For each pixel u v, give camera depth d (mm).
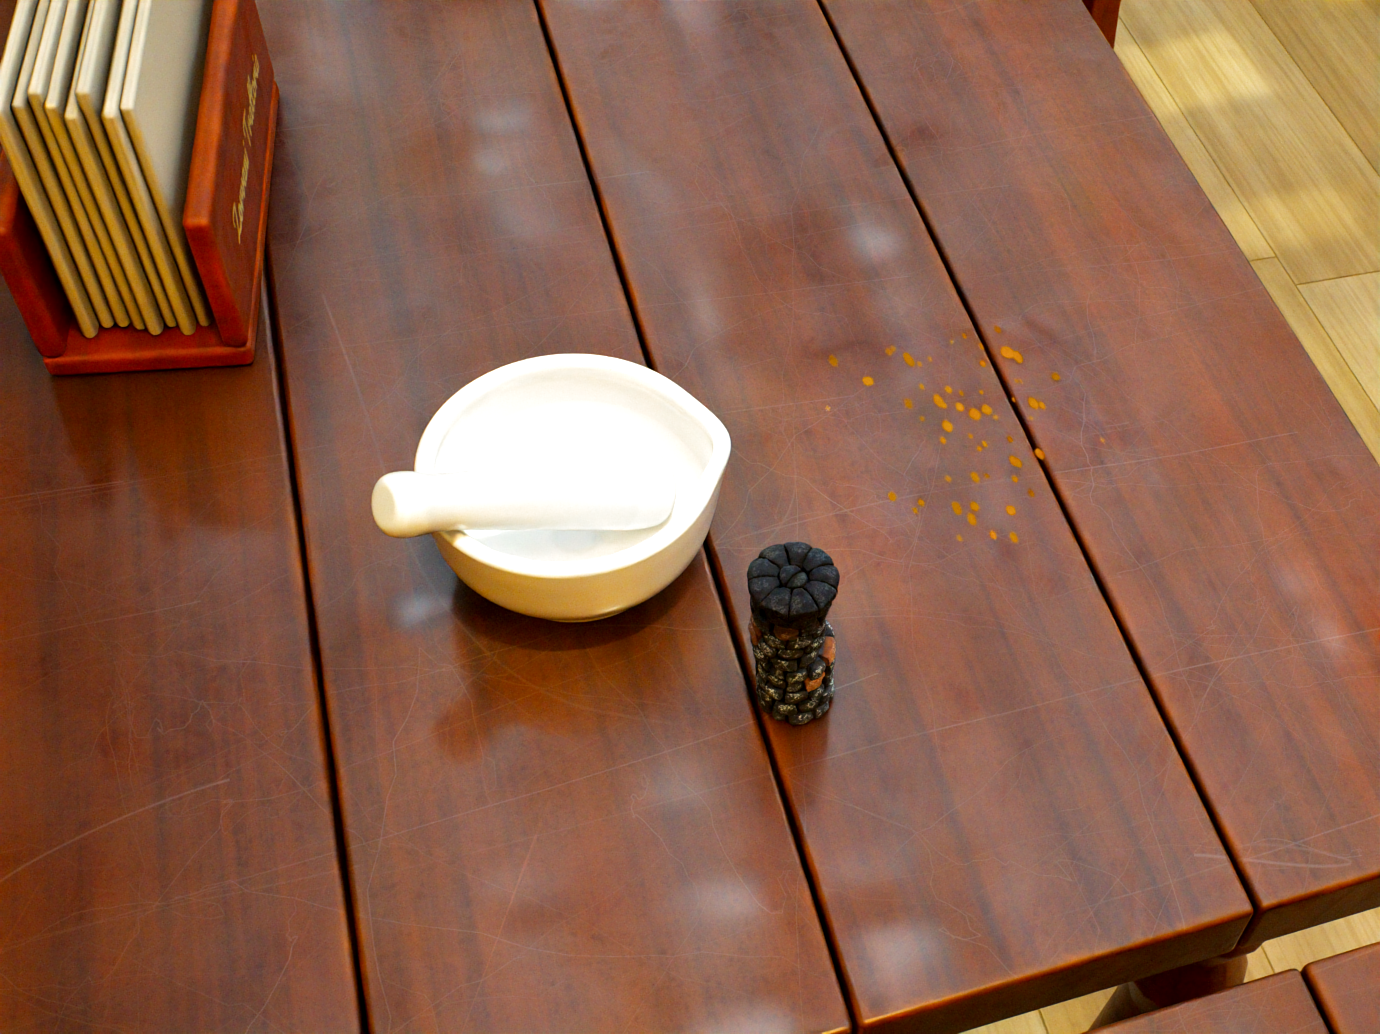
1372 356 1817
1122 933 514
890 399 646
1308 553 622
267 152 681
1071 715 563
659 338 652
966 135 757
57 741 512
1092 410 656
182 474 583
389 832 506
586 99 741
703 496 540
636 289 668
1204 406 665
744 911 504
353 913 490
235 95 625
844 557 594
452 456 560
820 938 501
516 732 533
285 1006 469
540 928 492
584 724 538
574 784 524
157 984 468
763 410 635
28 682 524
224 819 502
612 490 545
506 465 528
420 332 639
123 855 491
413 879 497
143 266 587
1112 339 683
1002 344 673
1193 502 631
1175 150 769
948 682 566
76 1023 459
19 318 619
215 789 508
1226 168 1998
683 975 488
